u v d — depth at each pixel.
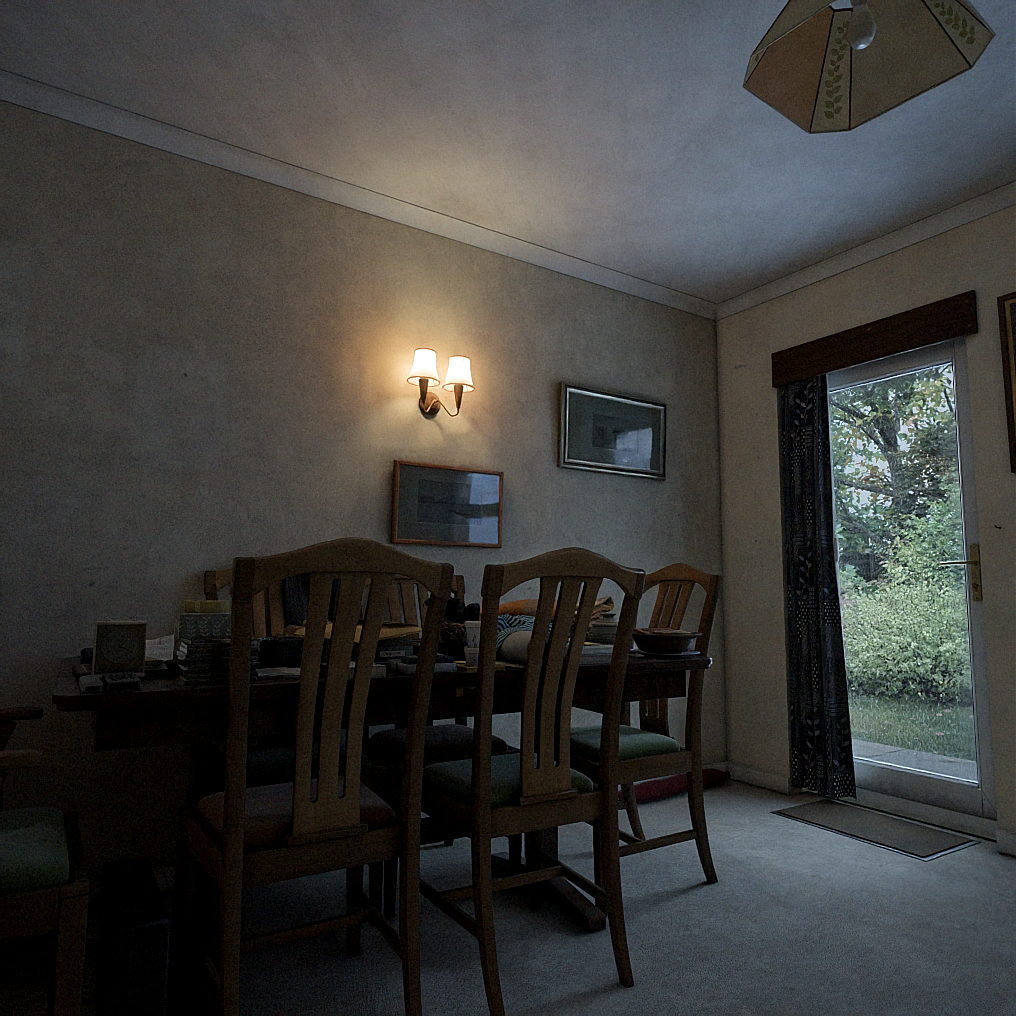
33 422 2.192
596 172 2.690
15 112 2.238
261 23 1.992
